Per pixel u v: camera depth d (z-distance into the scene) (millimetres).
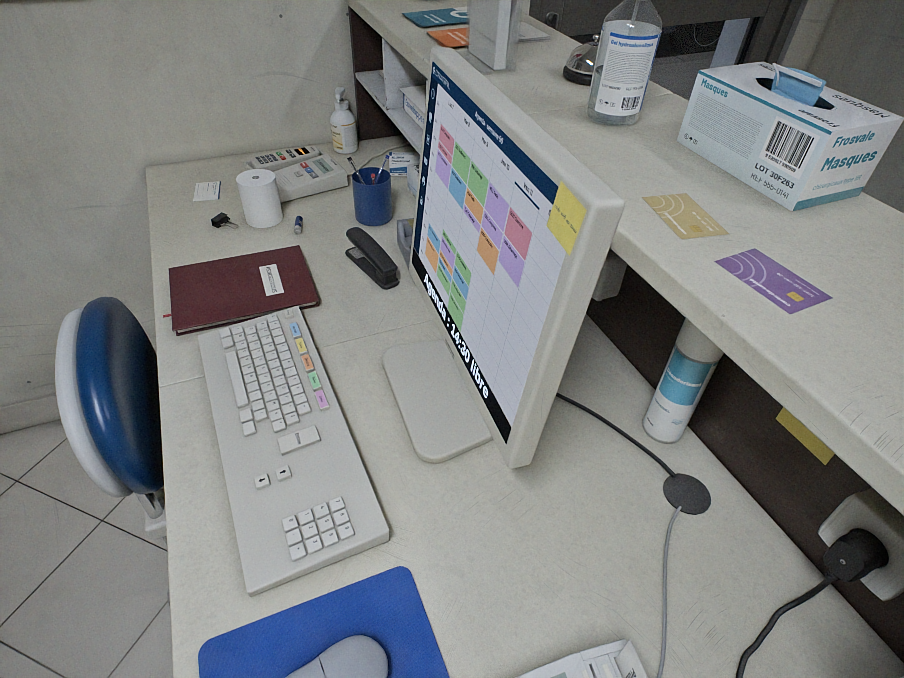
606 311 955
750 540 700
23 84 1182
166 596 1351
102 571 1391
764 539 701
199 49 1259
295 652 588
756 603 644
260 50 1305
